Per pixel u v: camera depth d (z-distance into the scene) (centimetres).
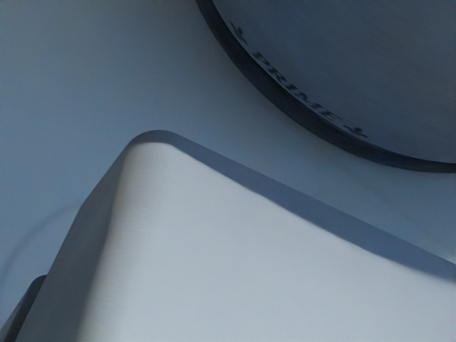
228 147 28.3
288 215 12.4
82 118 27.4
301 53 23.2
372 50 21.2
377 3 19.7
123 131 27.6
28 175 27.2
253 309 9.9
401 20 19.8
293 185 28.7
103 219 10.7
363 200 29.1
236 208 11.5
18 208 27.1
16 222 27.1
